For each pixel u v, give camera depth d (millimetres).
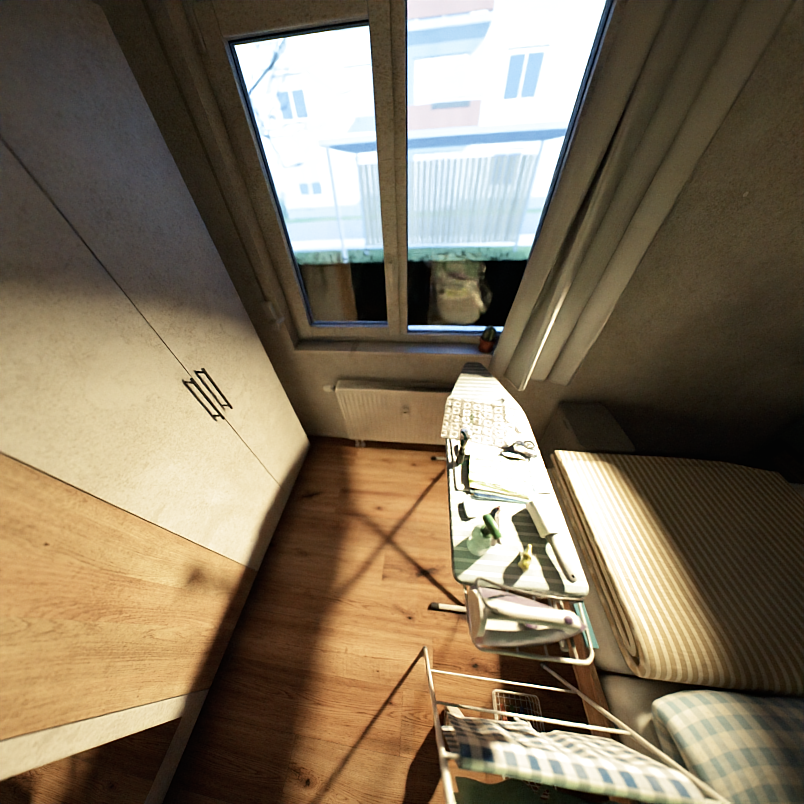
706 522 963
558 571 671
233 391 1150
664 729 650
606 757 540
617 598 825
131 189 700
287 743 984
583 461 1188
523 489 833
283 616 1286
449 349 1435
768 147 745
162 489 834
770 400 1410
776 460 1600
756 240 909
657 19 540
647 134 681
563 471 1185
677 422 1618
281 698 1075
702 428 1631
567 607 1003
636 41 573
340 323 1491
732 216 870
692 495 1042
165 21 703
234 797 896
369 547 1514
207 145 895
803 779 531
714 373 1329
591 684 843
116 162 660
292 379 1735
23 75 494
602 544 929
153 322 783
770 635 723
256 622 1272
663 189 743
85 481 631
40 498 552
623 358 1330
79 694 627
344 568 1437
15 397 510
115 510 699
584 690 874
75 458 610
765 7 517
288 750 971
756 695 727
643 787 462
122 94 662
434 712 643
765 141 737
